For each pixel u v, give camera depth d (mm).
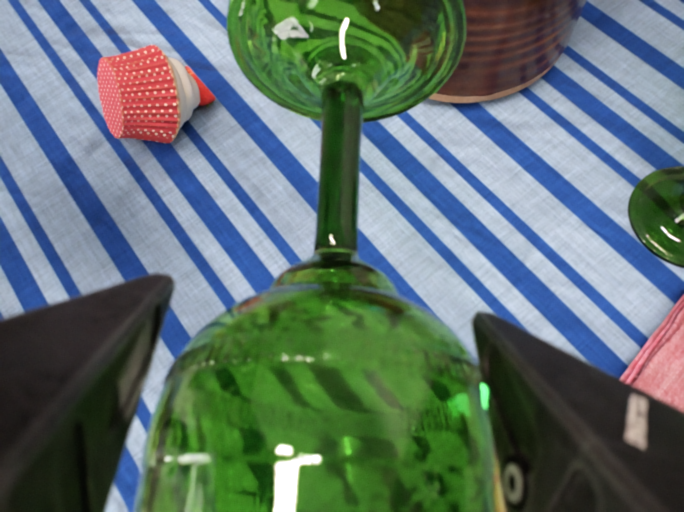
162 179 409
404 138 403
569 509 67
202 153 415
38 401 55
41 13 493
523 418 82
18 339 68
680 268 345
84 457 63
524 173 382
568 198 372
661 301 338
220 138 419
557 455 70
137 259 384
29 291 382
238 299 365
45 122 441
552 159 385
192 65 451
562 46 381
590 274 349
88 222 400
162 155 418
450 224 372
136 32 472
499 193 378
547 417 73
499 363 93
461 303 349
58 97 451
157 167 414
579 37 426
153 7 483
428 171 390
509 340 93
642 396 78
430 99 415
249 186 399
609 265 350
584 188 374
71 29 481
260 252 377
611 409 72
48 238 397
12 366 61
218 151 414
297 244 377
